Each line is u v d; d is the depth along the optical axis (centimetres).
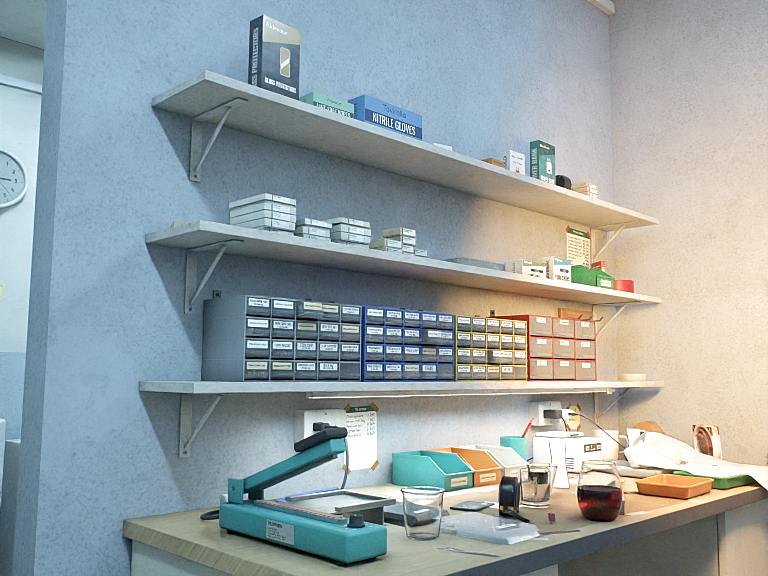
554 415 223.2
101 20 139.9
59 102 134.1
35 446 128.8
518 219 230.7
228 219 156.5
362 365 160.7
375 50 191.3
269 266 163.1
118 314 138.2
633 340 263.8
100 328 135.6
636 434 228.8
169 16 150.1
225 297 145.0
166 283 145.5
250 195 160.9
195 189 151.5
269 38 151.9
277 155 166.8
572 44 261.2
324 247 148.3
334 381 154.0
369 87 188.8
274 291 163.5
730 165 244.7
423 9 205.8
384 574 100.2
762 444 230.7
